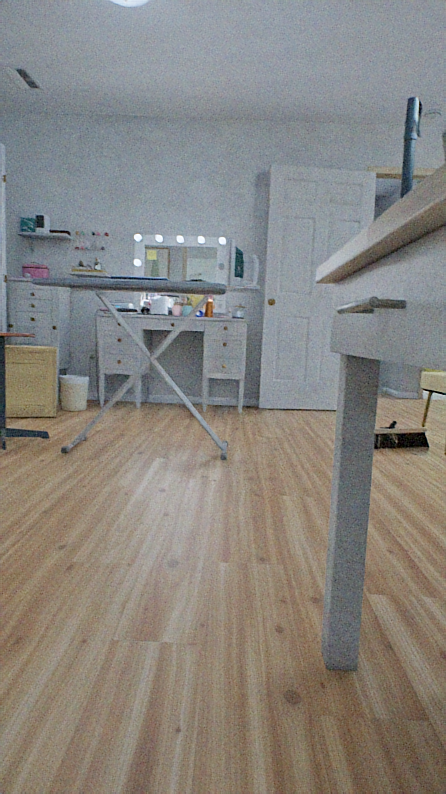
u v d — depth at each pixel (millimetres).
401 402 5469
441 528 1781
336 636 987
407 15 2918
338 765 772
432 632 1138
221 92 3933
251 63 3498
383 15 2927
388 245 574
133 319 4166
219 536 1632
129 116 4421
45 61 3579
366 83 3708
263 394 4499
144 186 4485
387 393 6319
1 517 1721
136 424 3548
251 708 883
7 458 2494
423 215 434
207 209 4496
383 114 4202
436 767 776
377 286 667
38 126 4446
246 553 1513
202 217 4505
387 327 616
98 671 963
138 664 988
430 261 487
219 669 983
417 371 5832
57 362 4324
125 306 4326
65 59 3542
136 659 1003
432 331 475
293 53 3355
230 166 4451
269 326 4433
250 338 4618
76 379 3969
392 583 1361
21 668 963
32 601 1200
